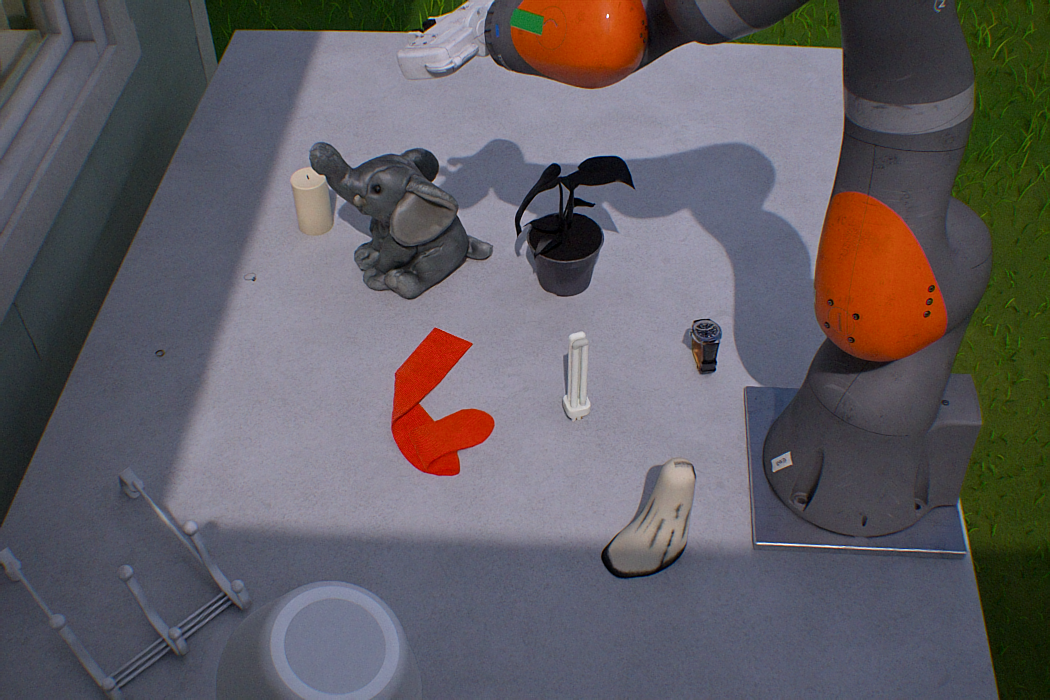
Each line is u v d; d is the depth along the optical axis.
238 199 2.060
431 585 1.497
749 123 2.189
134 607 1.479
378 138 2.177
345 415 1.702
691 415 1.688
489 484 1.609
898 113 1.166
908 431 1.422
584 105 2.238
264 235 1.989
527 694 1.386
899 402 1.404
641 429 1.672
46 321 2.014
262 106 2.262
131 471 1.573
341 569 1.517
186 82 2.702
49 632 1.453
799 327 1.808
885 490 1.475
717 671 1.401
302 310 1.858
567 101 2.249
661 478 1.443
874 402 1.409
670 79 2.297
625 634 1.441
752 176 2.075
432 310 1.852
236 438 1.675
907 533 1.514
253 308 1.864
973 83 1.174
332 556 1.531
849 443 1.447
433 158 1.858
